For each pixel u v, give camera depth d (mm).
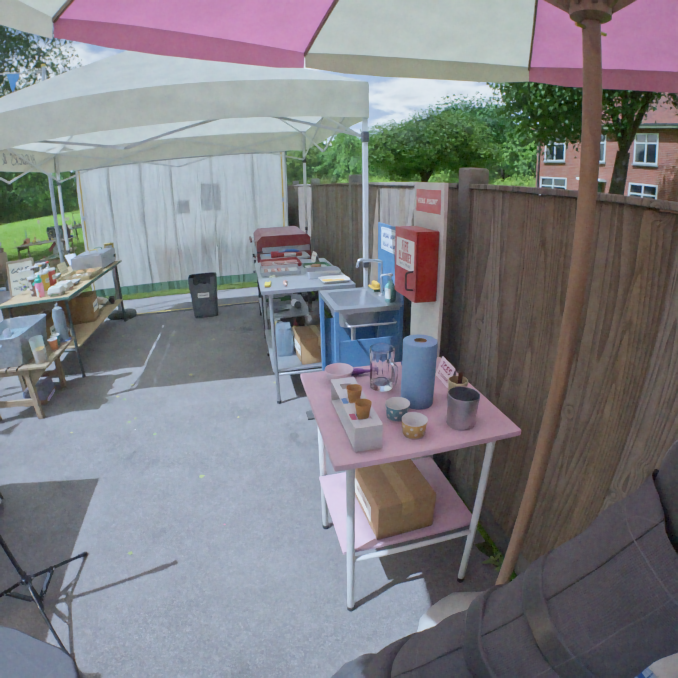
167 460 2366
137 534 1800
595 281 1058
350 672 317
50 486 2064
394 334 2398
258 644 1315
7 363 2558
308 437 2613
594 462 1105
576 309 760
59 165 4176
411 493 1408
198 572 1620
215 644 1302
